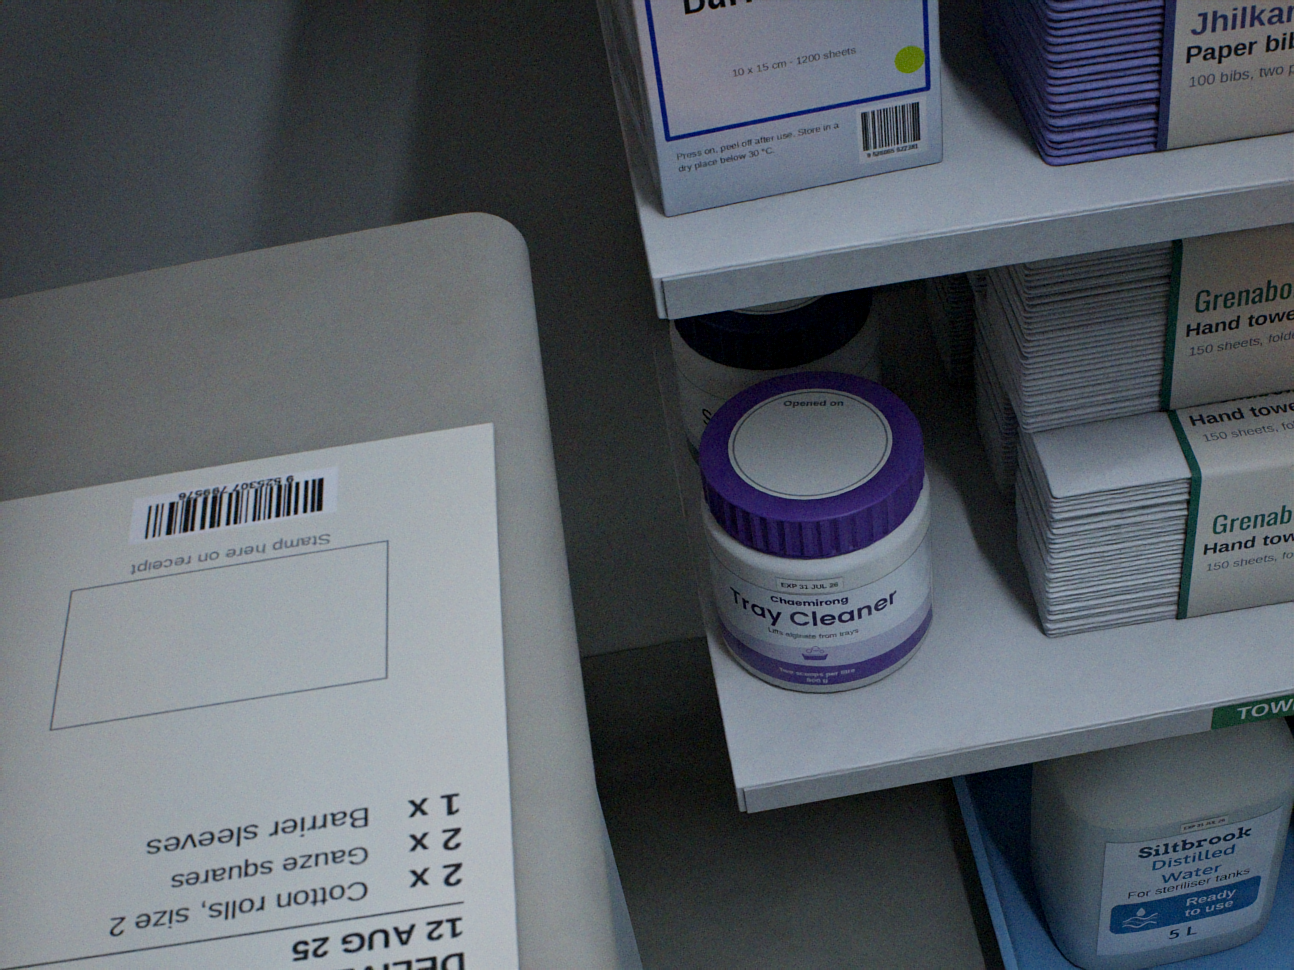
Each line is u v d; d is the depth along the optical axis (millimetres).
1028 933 1470
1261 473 981
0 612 516
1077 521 993
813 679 1037
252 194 1143
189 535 529
